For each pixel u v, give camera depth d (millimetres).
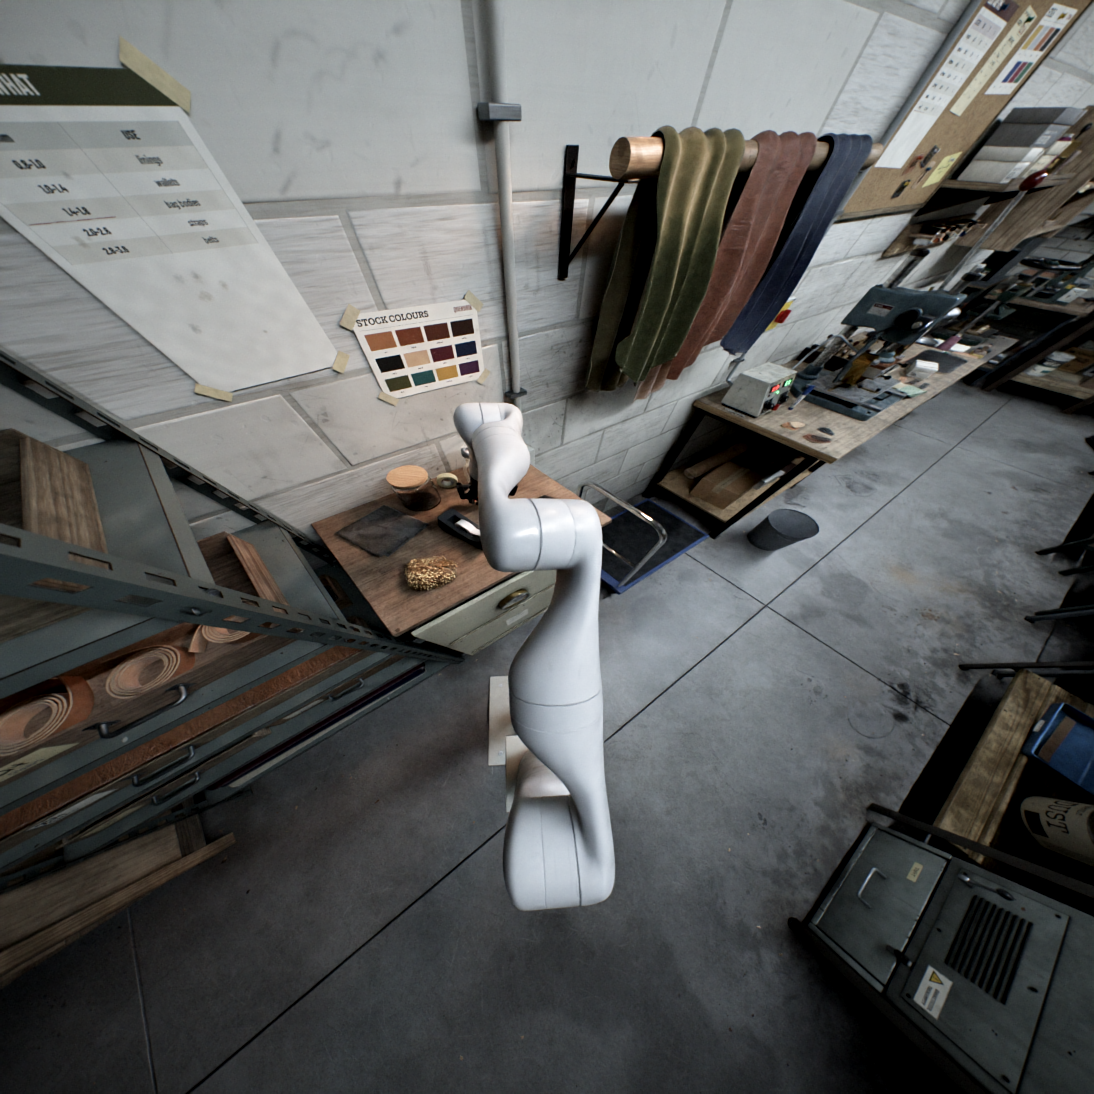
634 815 1153
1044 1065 581
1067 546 1818
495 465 326
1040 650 1559
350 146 364
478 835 1113
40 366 370
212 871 1047
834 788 1212
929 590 1756
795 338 1496
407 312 528
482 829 1122
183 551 341
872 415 1305
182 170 318
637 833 1124
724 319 801
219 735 666
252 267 395
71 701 451
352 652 763
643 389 990
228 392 483
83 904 768
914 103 744
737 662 1495
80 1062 831
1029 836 985
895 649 1548
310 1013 884
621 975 934
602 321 691
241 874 1044
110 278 346
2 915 675
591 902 270
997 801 1059
